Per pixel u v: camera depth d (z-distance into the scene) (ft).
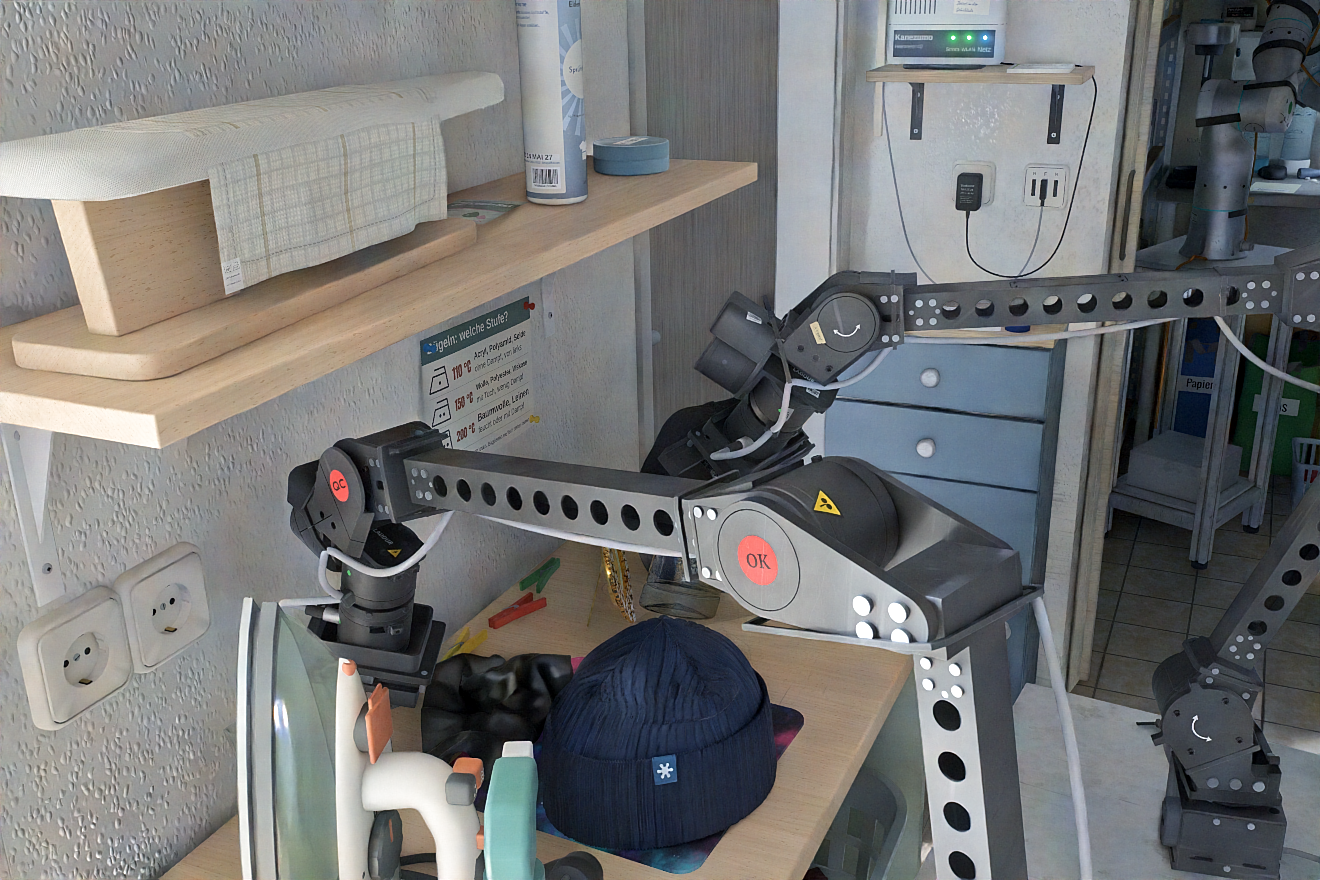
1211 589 10.843
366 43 3.704
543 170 3.890
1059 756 4.520
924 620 1.931
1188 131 12.539
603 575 4.829
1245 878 3.907
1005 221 7.960
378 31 3.746
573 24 3.775
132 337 2.443
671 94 6.689
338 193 2.800
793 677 4.125
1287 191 12.046
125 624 3.107
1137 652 9.910
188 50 3.108
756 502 2.112
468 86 3.362
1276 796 3.873
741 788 3.396
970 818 2.215
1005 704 2.082
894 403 7.941
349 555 3.219
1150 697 9.321
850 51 7.876
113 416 2.227
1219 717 3.786
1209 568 11.204
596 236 3.567
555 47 3.764
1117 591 10.841
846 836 5.308
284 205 2.633
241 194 2.507
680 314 7.156
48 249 2.821
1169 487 11.405
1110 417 8.742
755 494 2.154
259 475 3.525
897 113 8.015
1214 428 10.770
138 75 2.983
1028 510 7.751
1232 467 11.524
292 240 2.665
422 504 2.995
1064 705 2.133
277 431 3.568
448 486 2.898
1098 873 3.954
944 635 1.946
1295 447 12.273
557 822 3.391
